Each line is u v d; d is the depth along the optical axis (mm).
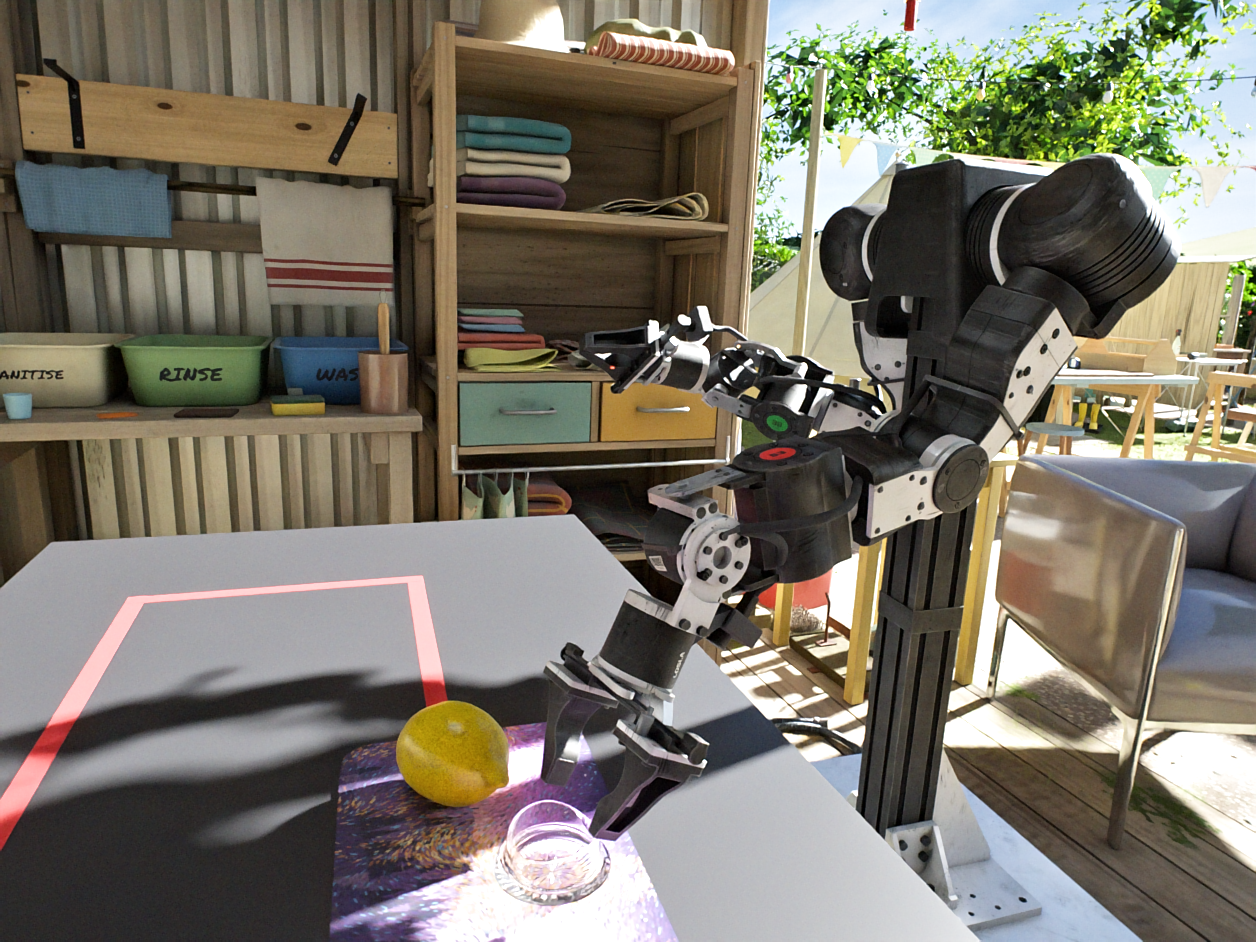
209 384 1620
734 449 1982
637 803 524
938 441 620
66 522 1887
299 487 2165
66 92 1704
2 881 529
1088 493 1852
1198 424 5739
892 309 861
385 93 2031
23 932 489
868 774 929
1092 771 2006
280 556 1170
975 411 639
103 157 1847
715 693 826
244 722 733
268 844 577
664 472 2367
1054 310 608
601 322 2239
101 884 531
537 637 939
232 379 1632
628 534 1962
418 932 501
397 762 623
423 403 2073
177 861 556
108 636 891
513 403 1752
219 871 549
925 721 870
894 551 870
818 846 601
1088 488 1860
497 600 1043
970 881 911
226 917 509
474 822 607
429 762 596
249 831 590
